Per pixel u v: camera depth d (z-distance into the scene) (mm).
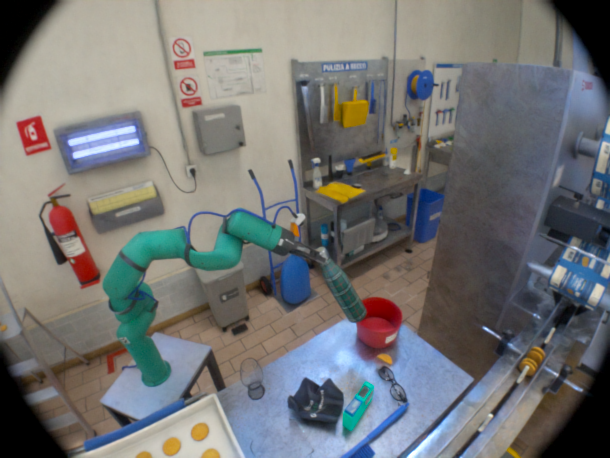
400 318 1011
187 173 1939
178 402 870
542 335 967
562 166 918
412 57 2735
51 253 1646
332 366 958
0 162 1318
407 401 827
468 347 1398
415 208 2777
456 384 856
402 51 2635
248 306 2480
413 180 2574
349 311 892
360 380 904
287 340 2142
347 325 1109
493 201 1088
